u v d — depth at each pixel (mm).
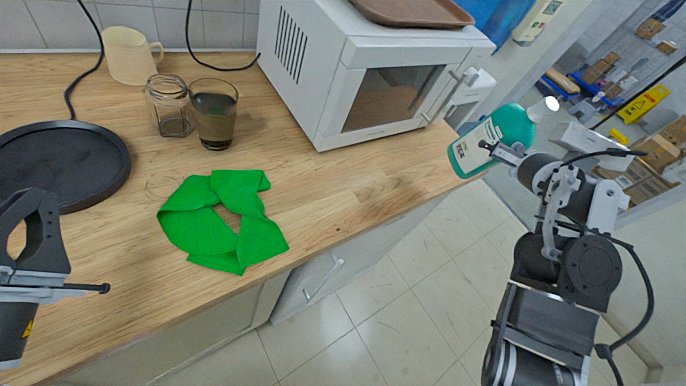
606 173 2775
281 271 494
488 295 1712
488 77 1105
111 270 395
